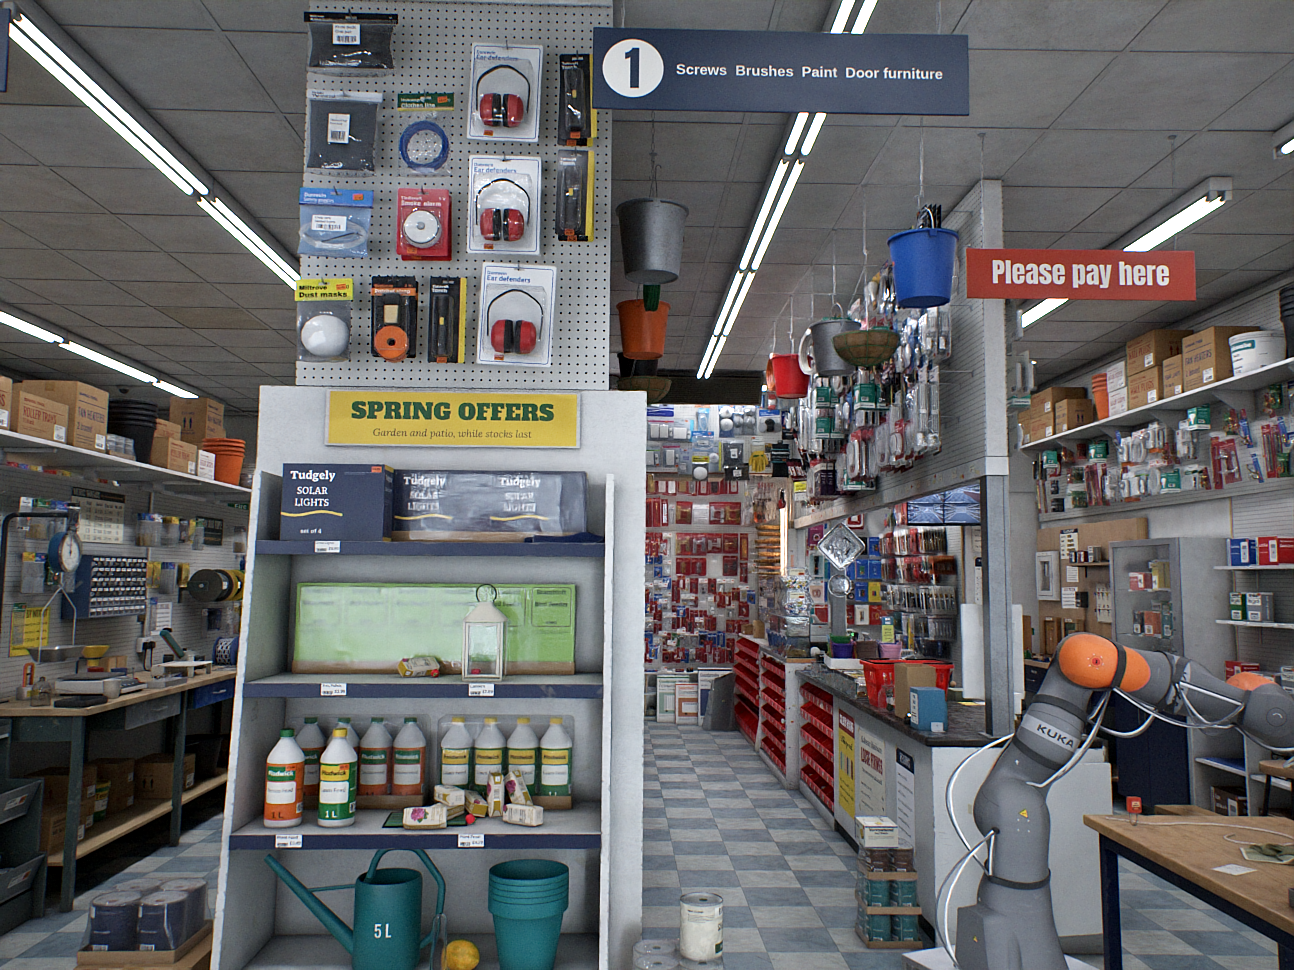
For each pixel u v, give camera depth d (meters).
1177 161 4.451
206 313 7.158
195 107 4.018
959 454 4.866
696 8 3.285
